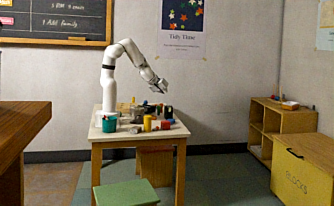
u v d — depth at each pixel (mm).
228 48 2685
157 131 1729
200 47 2615
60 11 2285
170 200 1912
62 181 2085
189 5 2559
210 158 2630
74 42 2246
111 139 1586
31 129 437
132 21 2448
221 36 2659
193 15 2575
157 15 2497
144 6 2463
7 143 346
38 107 506
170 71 2565
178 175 1743
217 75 2680
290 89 2644
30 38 2246
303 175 1687
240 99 2758
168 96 2579
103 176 2189
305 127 2228
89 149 2442
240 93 2753
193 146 2673
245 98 2770
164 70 2551
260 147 2688
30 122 432
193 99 2640
